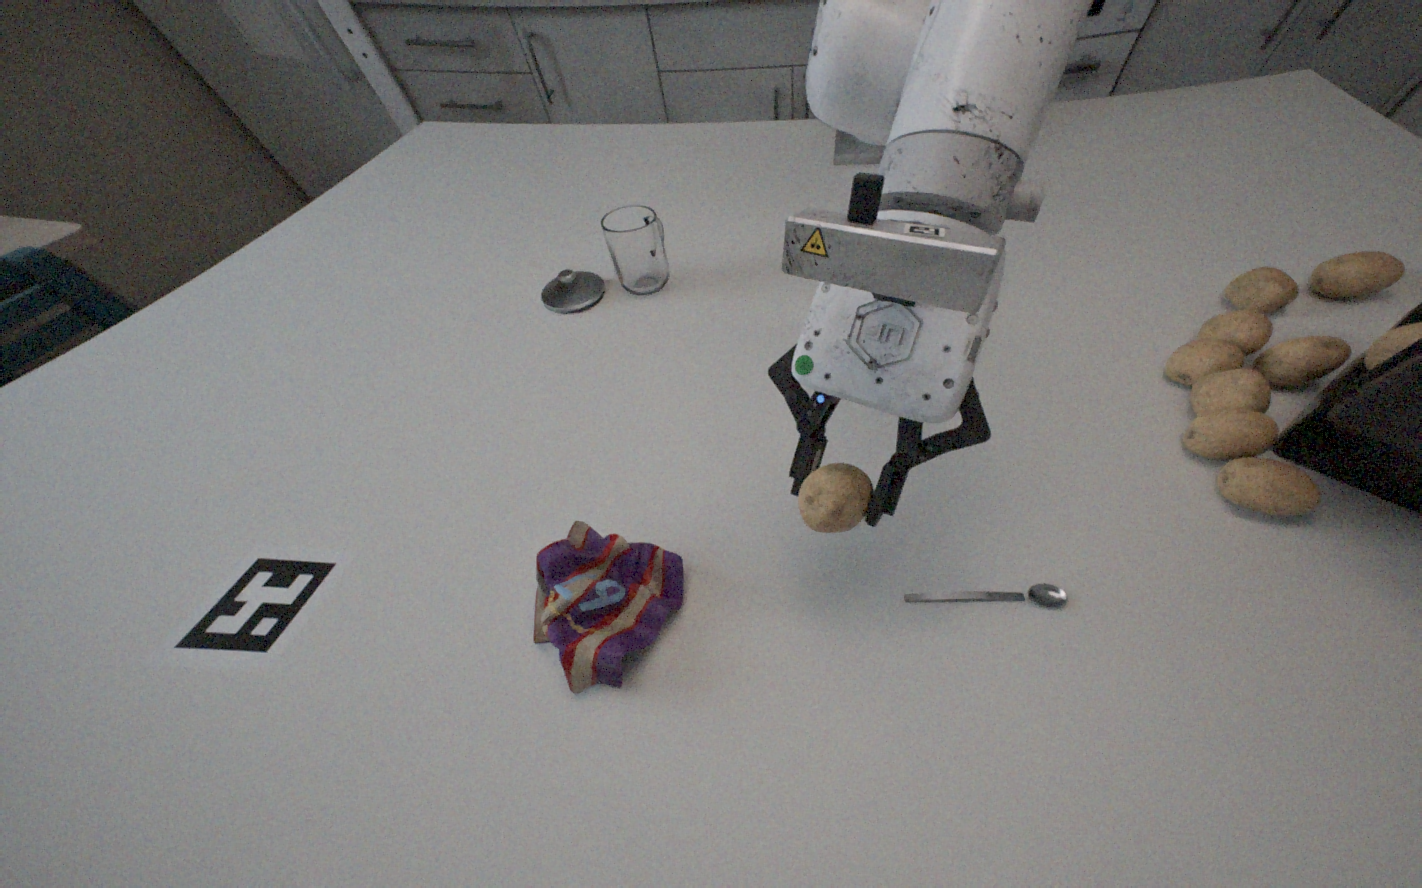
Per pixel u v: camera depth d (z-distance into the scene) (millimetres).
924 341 266
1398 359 354
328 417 581
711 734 353
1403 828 314
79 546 499
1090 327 576
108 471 553
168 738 390
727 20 1374
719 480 485
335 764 366
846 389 285
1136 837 310
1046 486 454
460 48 1531
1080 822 315
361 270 772
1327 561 401
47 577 482
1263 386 446
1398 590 387
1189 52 1329
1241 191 708
